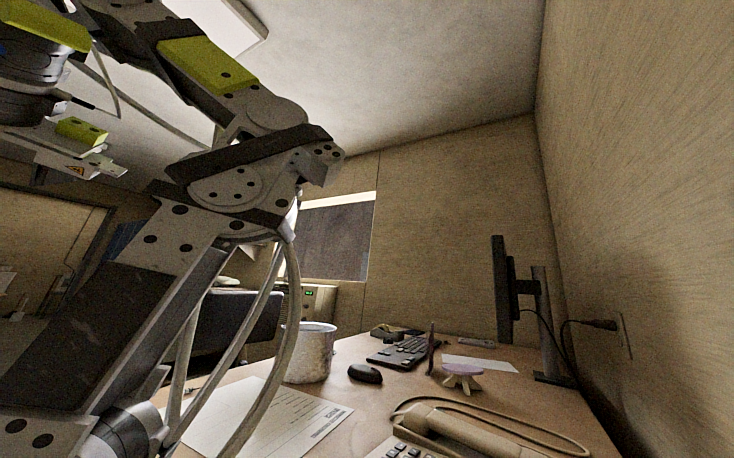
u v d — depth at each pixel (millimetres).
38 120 238
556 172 1009
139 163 2559
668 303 356
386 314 1467
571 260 904
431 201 1592
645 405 454
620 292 513
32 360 111
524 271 1200
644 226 398
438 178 1628
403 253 1557
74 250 4085
